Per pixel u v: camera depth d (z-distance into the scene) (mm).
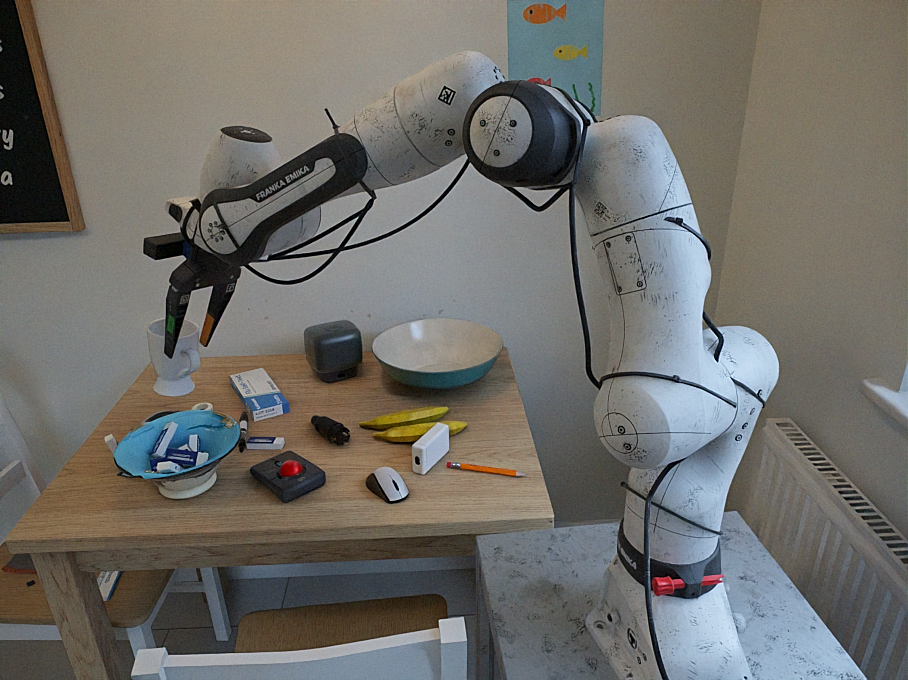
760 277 1518
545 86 708
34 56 1410
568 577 949
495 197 1611
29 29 1388
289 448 1321
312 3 1418
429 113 755
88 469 1264
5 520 1931
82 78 1456
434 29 1452
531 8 1443
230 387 1559
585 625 870
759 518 1393
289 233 906
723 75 1520
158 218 1591
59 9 1398
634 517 785
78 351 1723
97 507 1160
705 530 755
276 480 1182
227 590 1988
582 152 674
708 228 1670
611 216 685
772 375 746
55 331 1697
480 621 1056
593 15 1455
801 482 1224
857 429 1186
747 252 1575
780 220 1422
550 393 1844
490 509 1140
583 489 1986
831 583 1150
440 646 800
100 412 1799
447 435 1282
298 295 1690
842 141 1198
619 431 659
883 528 1048
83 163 1530
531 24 1456
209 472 1166
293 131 1525
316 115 1513
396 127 775
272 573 2040
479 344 1634
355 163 780
